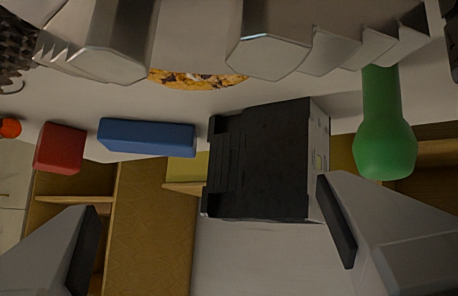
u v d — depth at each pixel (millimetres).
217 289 1543
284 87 233
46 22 82
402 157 158
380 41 61
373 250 62
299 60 57
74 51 61
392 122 163
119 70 65
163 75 197
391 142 158
